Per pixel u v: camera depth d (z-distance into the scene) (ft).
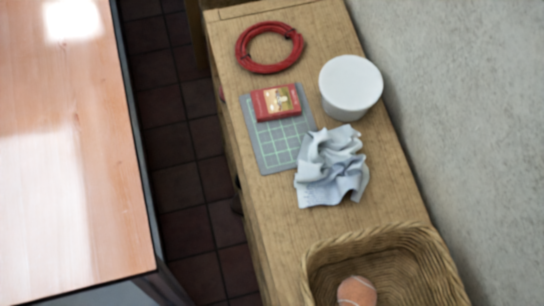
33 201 2.864
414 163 3.444
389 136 3.444
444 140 2.944
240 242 5.550
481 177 2.637
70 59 3.235
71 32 3.315
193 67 6.412
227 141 4.932
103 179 2.921
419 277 3.044
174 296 3.675
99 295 4.554
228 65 3.647
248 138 3.423
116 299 4.543
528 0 1.992
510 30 2.140
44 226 2.809
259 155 3.366
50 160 2.962
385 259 3.085
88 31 3.320
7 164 2.949
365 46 3.848
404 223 2.836
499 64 2.268
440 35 2.717
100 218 2.831
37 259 2.737
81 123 3.059
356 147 3.255
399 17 3.158
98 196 2.881
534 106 2.100
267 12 3.835
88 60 3.234
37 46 3.269
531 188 2.245
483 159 2.578
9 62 3.219
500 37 2.217
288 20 3.809
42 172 2.933
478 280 2.926
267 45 3.719
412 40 3.055
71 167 2.947
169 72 6.380
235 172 4.807
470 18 2.407
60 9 3.386
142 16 6.709
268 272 3.793
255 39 3.738
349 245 2.908
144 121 6.105
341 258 3.058
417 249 3.026
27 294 2.665
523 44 2.079
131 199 2.877
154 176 5.834
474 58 2.451
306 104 3.521
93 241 2.780
